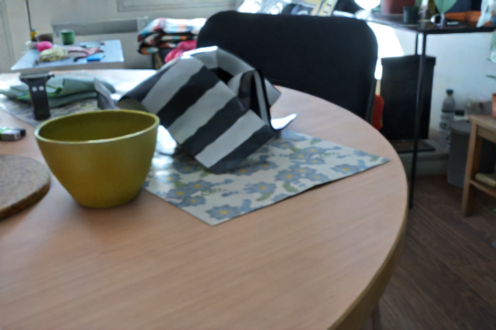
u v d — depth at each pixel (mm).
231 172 524
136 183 458
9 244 404
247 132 540
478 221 1937
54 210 459
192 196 476
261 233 410
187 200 469
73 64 2804
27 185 489
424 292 1534
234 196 473
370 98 1053
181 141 550
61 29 4146
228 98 550
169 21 3986
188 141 550
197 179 513
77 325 309
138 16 4270
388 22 1992
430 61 2441
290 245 391
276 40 1193
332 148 586
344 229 412
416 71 2444
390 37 3126
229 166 523
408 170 2340
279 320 309
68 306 327
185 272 361
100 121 505
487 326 1378
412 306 1474
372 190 480
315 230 412
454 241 1806
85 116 500
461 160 2178
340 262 367
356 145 597
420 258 1711
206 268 365
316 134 639
